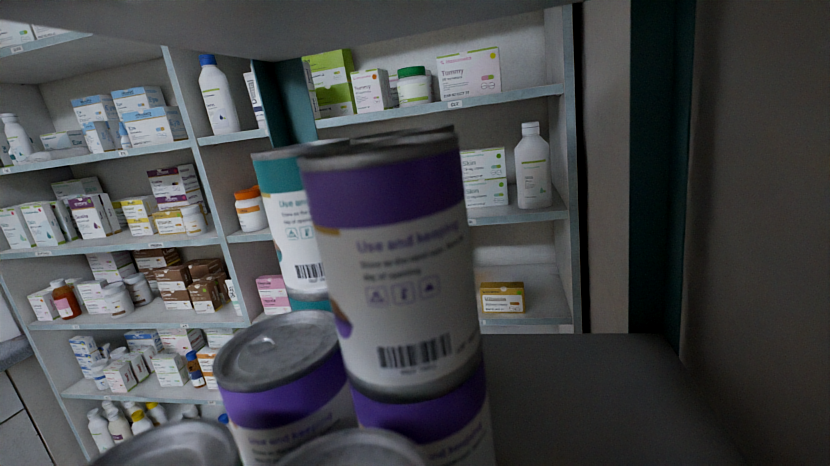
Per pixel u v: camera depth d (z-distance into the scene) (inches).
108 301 44.11
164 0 6.49
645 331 14.02
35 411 48.63
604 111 22.21
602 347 13.50
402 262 5.99
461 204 6.61
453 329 6.65
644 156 12.29
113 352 51.06
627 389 11.51
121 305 44.67
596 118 24.32
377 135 11.61
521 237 42.53
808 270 7.54
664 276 13.29
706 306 11.82
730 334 10.57
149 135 36.59
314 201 6.20
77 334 51.89
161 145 35.08
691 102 10.59
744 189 9.42
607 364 12.65
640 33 11.33
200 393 45.34
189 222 38.15
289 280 11.29
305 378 7.88
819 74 6.91
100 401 54.03
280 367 8.21
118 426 50.43
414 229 5.91
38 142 49.25
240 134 33.10
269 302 39.76
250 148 41.14
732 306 10.36
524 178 30.38
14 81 46.15
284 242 10.82
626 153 18.67
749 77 8.89
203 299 42.19
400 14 9.68
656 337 13.61
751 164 9.07
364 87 32.08
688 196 12.44
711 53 10.41
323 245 6.44
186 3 6.77
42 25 6.81
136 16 7.05
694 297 12.59
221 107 33.86
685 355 13.65
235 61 39.89
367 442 5.96
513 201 34.06
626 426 10.28
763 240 8.85
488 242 43.49
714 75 10.35
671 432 9.92
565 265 33.97
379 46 39.57
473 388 7.26
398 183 5.67
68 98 49.32
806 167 7.39
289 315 10.22
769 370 9.00
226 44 10.13
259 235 35.82
